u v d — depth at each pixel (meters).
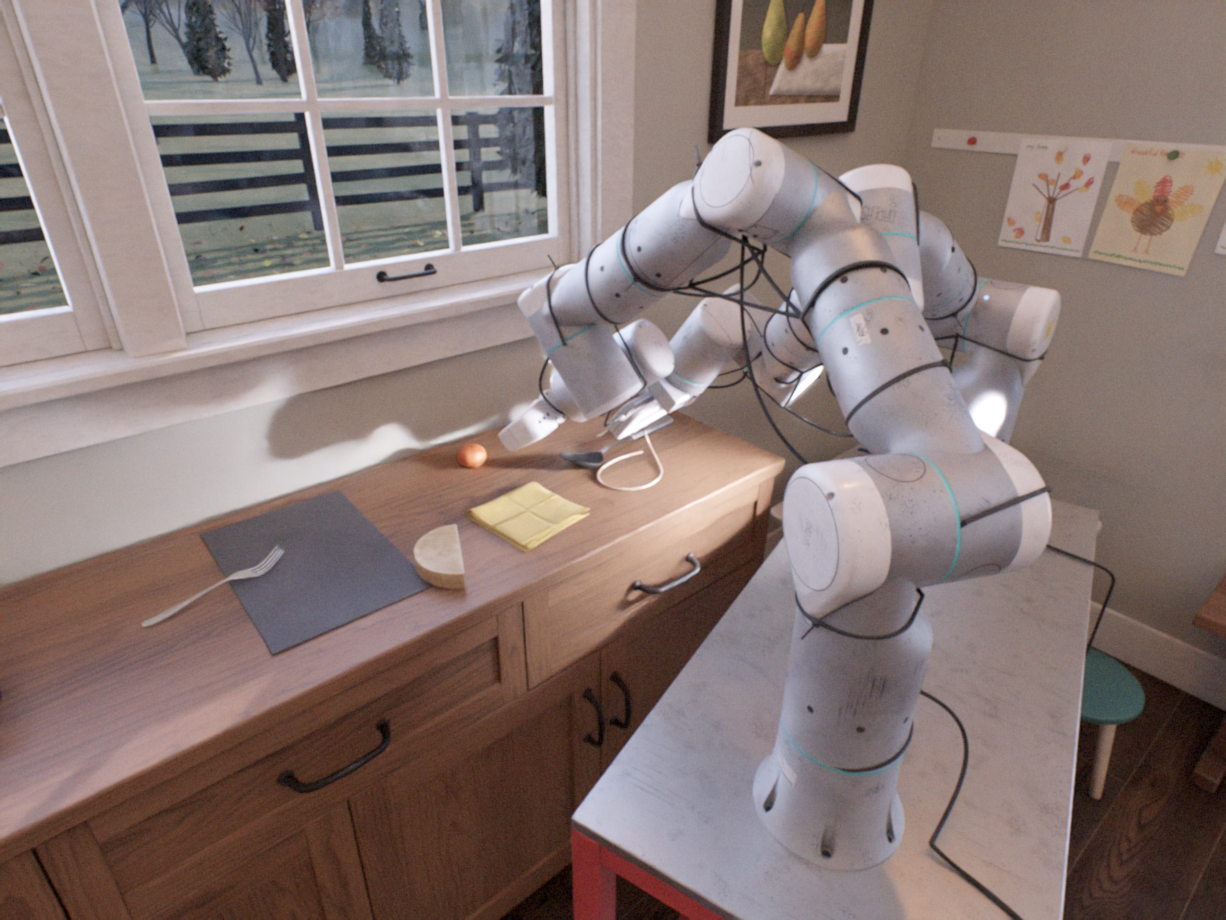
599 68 1.434
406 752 1.077
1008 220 2.086
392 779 1.077
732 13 1.605
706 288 1.880
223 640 0.988
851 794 0.731
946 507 0.609
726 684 0.982
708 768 0.865
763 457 1.462
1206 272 1.798
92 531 1.151
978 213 2.146
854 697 0.677
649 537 1.257
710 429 1.572
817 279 0.760
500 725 1.194
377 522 1.242
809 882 0.747
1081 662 1.028
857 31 1.894
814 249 0.768
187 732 0.854
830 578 0.614
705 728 0.917
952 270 0.985
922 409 0.671
